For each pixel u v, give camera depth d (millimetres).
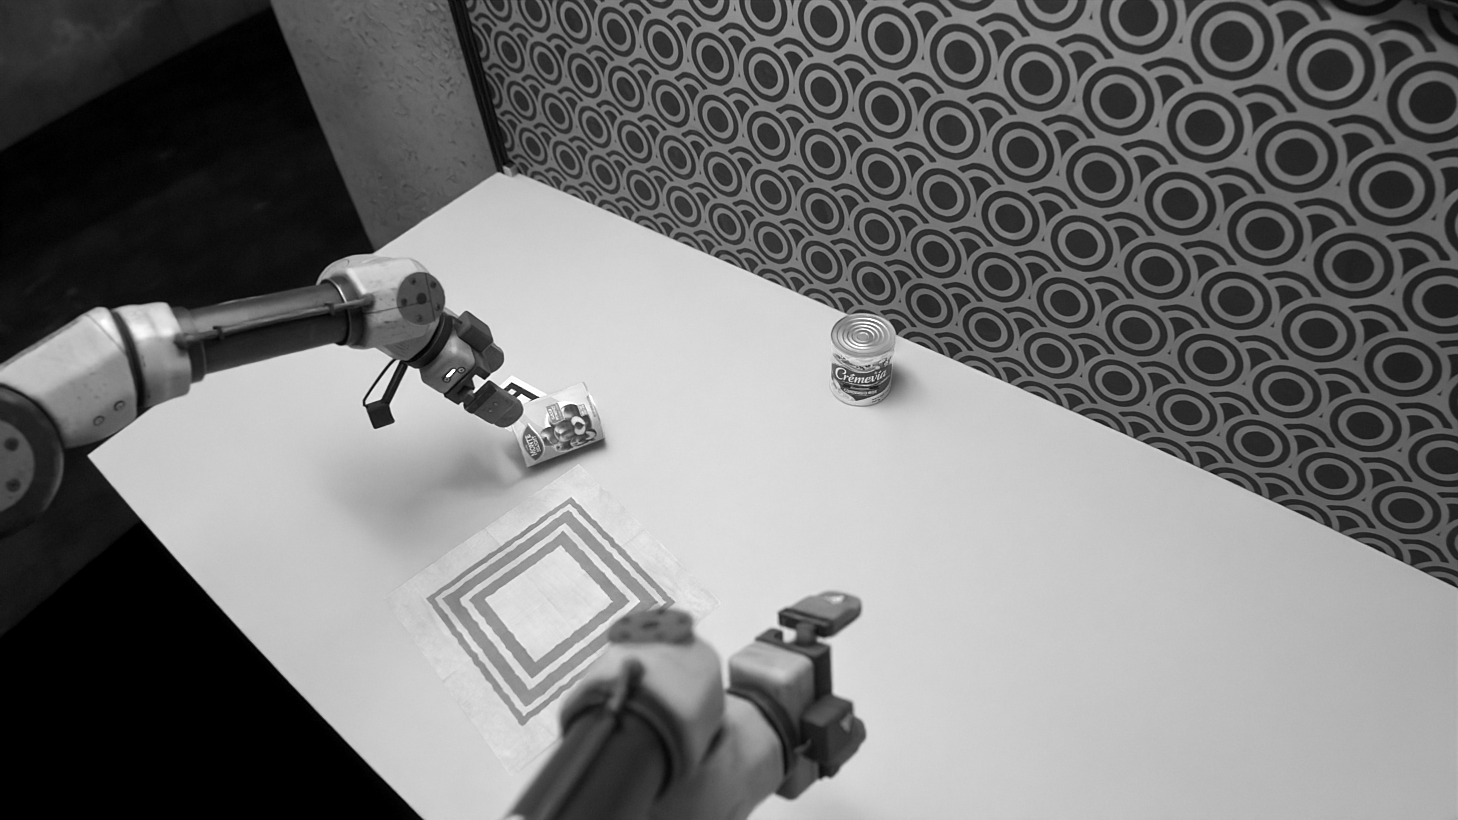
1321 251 761
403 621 937
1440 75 610
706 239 1323
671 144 1235
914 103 943
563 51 1252
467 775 819
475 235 1416
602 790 368
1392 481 852
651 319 1248
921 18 872
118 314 626
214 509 1060
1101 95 806
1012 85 857
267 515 1049
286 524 1037
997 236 986
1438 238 685
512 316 1272
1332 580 894
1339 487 900
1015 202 942
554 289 1308
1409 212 689
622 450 1084
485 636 919
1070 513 978
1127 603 897
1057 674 851
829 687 588
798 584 939
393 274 784
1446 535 845
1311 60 668
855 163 1048
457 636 920
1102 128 826
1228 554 927
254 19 4309
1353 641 844
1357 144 684
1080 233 916
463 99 1645
